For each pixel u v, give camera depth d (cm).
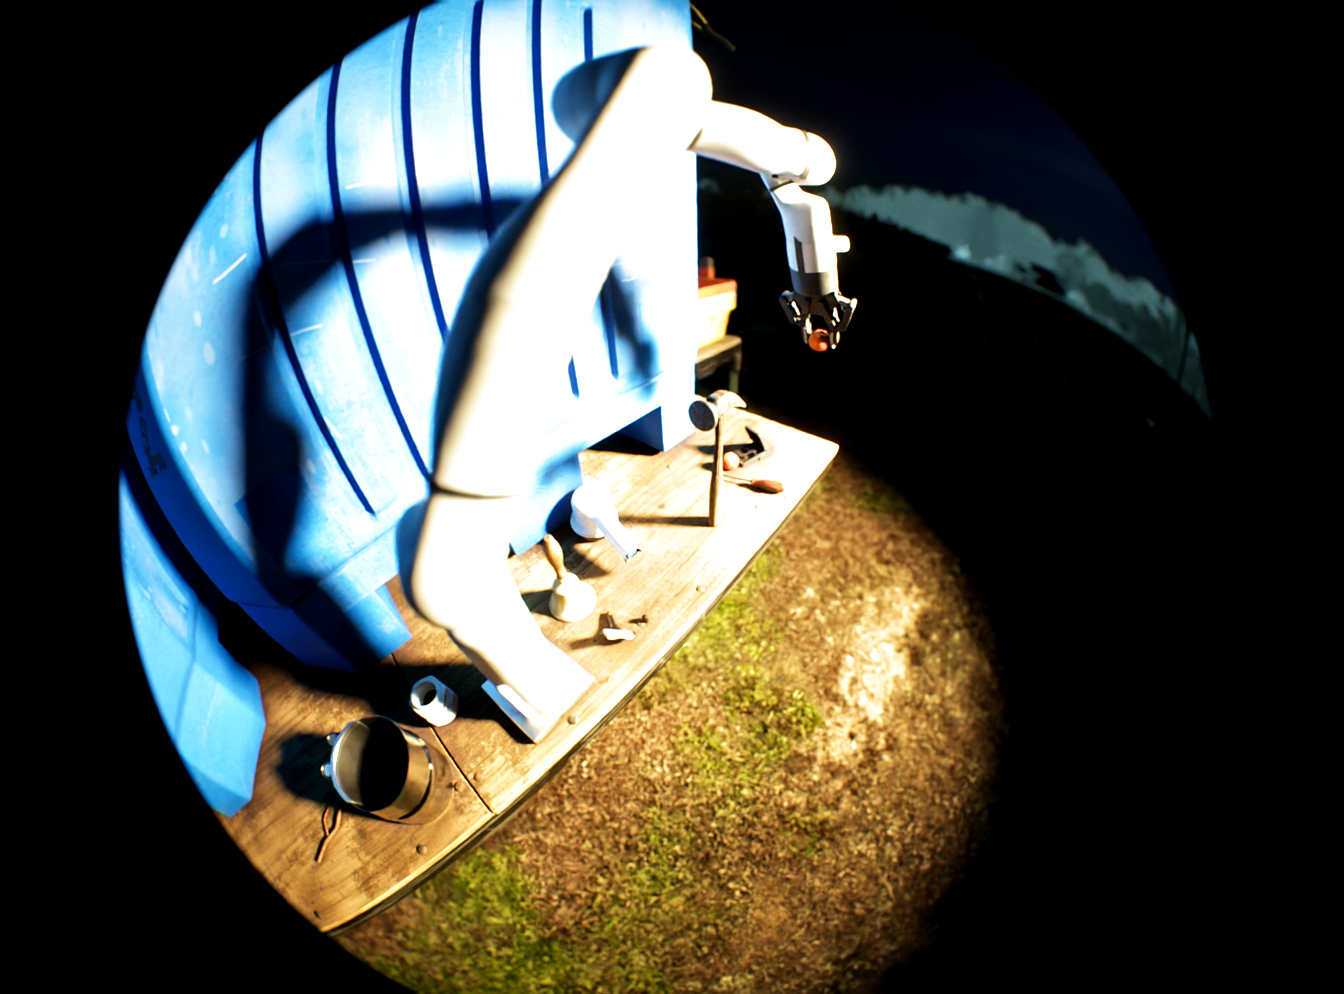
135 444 12.5
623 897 60.8
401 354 37.9
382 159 23.3
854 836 68.6
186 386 16.1
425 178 28.6
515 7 17.1
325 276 26.0
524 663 39.9
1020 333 490.5
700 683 107.2
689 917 56.9
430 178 29.1
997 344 397.7
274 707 41.5
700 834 74.3
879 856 62.7
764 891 61.1
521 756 43.5
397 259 31.8
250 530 28.2
